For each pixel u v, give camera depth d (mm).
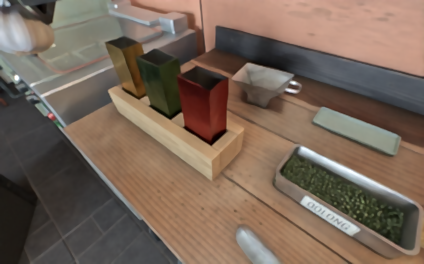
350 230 256
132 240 999
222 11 620
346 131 398
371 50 435
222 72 585
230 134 321
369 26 415
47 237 1020
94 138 409
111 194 1183
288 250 257
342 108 454
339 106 459
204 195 314
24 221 1029
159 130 355
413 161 347
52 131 1578
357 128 403
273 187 320
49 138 1524
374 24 408
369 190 290
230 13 606
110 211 1107
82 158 1377
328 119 425
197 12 686
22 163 1361
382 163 346
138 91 390
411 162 346
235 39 630
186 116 309
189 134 323
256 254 253
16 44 187
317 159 321
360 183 293
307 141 387
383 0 380
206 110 263
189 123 317
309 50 505
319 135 397
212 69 599
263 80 464
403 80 417
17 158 1397
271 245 261
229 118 441
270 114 446
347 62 465
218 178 334
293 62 549
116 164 361
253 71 471
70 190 1206
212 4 630
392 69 425
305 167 333
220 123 304
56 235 1026
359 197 291
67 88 451
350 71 471
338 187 301
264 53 591
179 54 663
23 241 993
